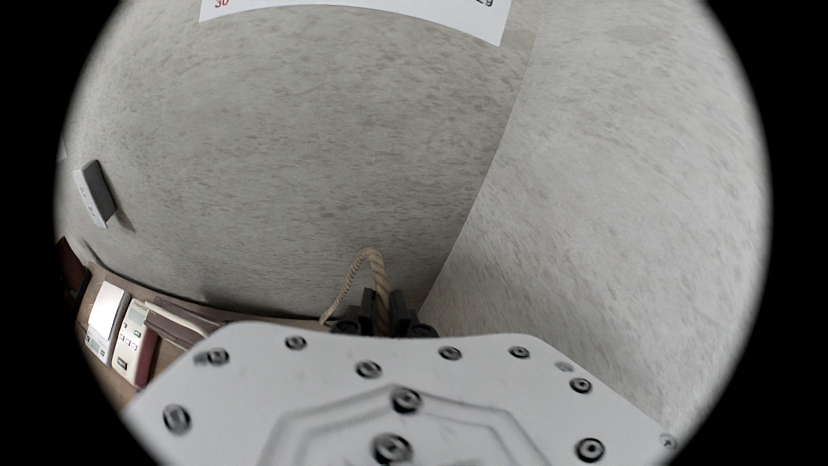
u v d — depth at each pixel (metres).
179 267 0.214
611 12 0.056
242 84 0.117
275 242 0.231
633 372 0.051
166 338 0.128
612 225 0.092
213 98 0.112
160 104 0.084
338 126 0.166
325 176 0.193
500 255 0.204
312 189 0.199
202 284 0.253
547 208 0.149
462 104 0.176
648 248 0.066
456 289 0.288
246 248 0.226
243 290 0.282
